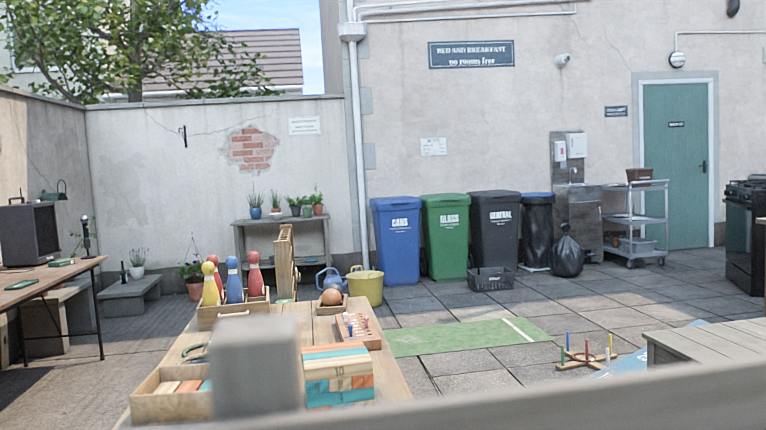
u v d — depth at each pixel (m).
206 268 1.963
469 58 6.094
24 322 3.979
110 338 4.397
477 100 6.155
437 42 6.028
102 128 5.626
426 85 6.060
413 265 5.661
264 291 2.187
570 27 6.232
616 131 6.423
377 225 5.626
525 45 6.177
